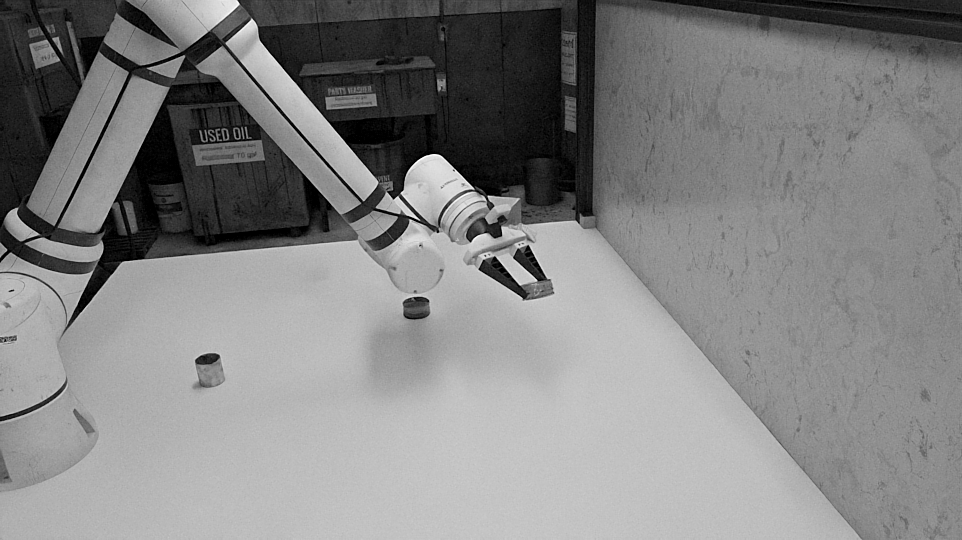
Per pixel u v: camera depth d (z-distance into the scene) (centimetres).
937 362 78.1
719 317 131.1
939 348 77.7
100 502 108.0
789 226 104.9
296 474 112.0
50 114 335.3
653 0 137.0
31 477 111.9
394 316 160.2
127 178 451.5
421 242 125.7
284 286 177.8
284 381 137.2
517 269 180.9
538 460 112.5
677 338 145.5
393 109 444.7
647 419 121.0
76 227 122.4
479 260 130.9
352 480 110.1
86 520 104.6
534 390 130.5
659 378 132.3
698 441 115.0
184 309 168.3
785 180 104.7
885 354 86.5
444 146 523.8
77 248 123.3
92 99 116.4
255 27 109.4
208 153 433.5
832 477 100.2
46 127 330.3
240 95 111.4
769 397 115.6
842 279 93.5
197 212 446.2
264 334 155.1
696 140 133.4
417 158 524.1
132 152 122.9
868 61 84.4
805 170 99.5
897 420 85.5
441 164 140.8
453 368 138.8
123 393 135.8
